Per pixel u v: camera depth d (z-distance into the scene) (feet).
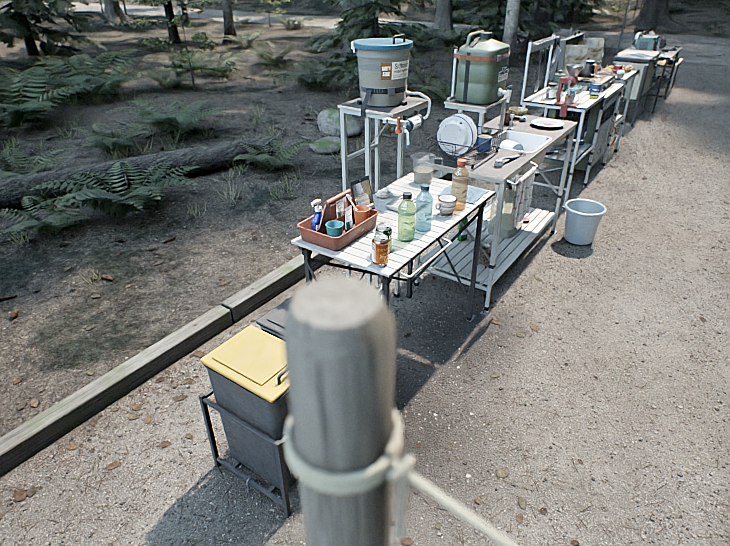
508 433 7.570
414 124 8.003
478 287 10.103
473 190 8.695
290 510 6.448
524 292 10.780
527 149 11.050
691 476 6.909
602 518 6.404
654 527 6.295
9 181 13.473
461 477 6.933
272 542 6.183
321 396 1.111
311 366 1.075
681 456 7.189
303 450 1.242
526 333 9.595
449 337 9.517
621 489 6.751
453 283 11.109
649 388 8.333
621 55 20.879
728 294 10.637
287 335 1.110
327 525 1.348
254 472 7.036
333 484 1.226
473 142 9.399
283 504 6.365
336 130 19.824
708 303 10.355
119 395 8.229
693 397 8.136
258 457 6.495
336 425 1.149
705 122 21.786
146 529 6.342
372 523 1.376
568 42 15.312
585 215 11.967
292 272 10.966
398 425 1.331
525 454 7.232
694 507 6.519
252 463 6.695
